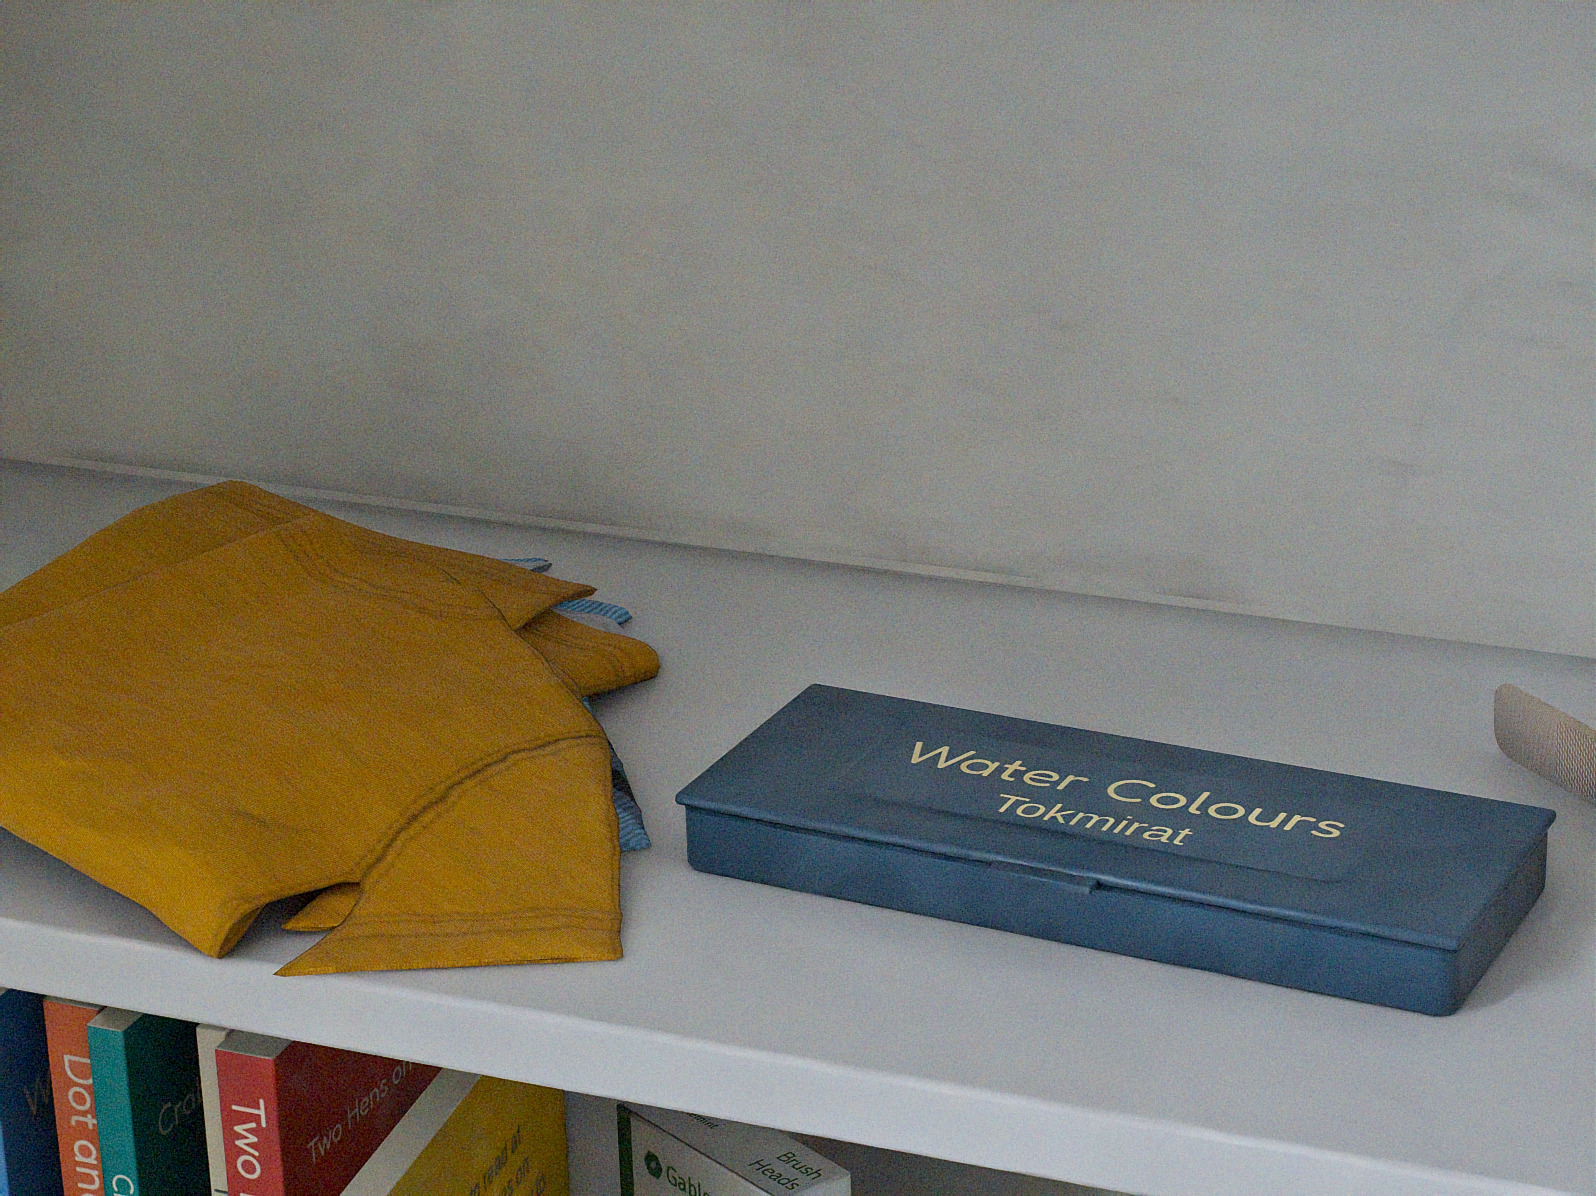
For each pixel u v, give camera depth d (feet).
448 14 3.445
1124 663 3.261
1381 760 3.068
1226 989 2.722
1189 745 3.104
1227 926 2.722
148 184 3.630
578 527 3.581
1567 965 2.741
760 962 2.779
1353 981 2.692
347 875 2.854
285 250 3.597
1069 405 3.347
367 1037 2.783
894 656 3.288
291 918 2.836
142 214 3.644
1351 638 3.297
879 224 3.355
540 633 3.235
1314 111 3.170
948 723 2.998
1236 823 2.818
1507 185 3.129
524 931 2.806
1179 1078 2.608
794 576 3.463
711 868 2.905
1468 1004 2.692
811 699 3.048
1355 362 3.233
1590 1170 2.483
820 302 3.404
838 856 2.850
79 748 2.910
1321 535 3.300
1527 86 3.095
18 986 2.894
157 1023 3.340
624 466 3.539
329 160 3.545
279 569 3.212
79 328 3.718
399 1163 3.070
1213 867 2.755
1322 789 2.869
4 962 2.890
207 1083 3.307
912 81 3.296
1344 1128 2.541
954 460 3.408
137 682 3.027
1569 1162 2.493
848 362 3.414
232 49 3.543
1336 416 3.256
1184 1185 2.563
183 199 3.621
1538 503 3.215
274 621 3.140
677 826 2.992
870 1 3.285
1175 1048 2.646
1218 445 3.307
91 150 3.641
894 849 2.827
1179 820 2.825
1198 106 3.206
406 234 3.541
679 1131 3.416
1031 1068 2.626
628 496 3.549
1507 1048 2.633
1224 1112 2.564
